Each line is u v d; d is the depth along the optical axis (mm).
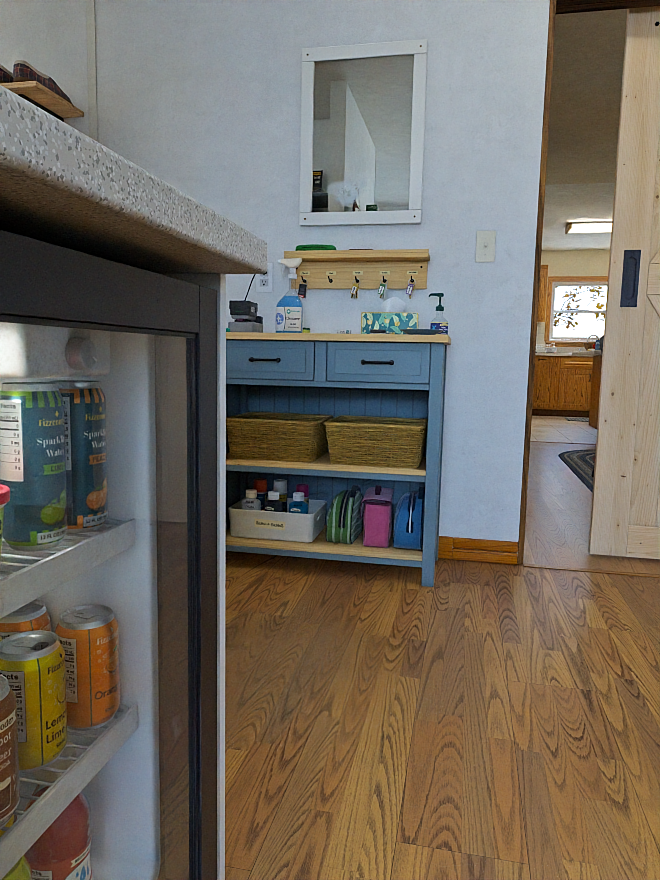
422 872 994
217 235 596
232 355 2291
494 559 2521
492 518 2519
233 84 2534
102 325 509
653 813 1135
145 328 577
